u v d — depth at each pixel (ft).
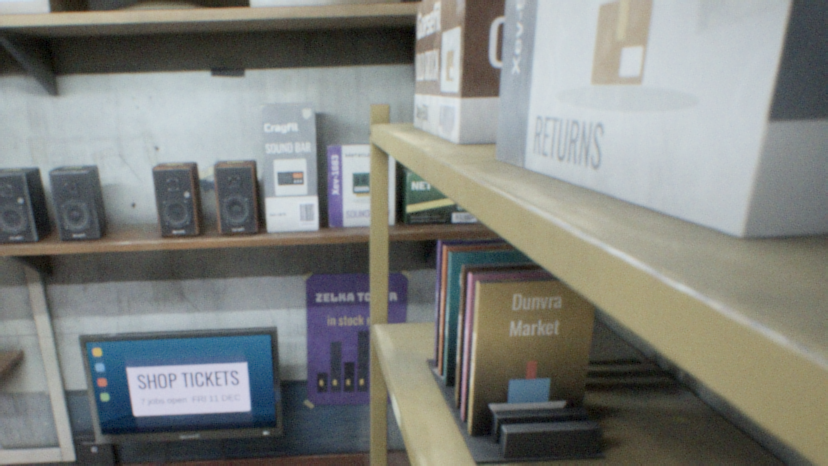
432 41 2.725
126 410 6.235
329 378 6.843
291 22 4.848
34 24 4.497
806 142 0.855
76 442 6.868
